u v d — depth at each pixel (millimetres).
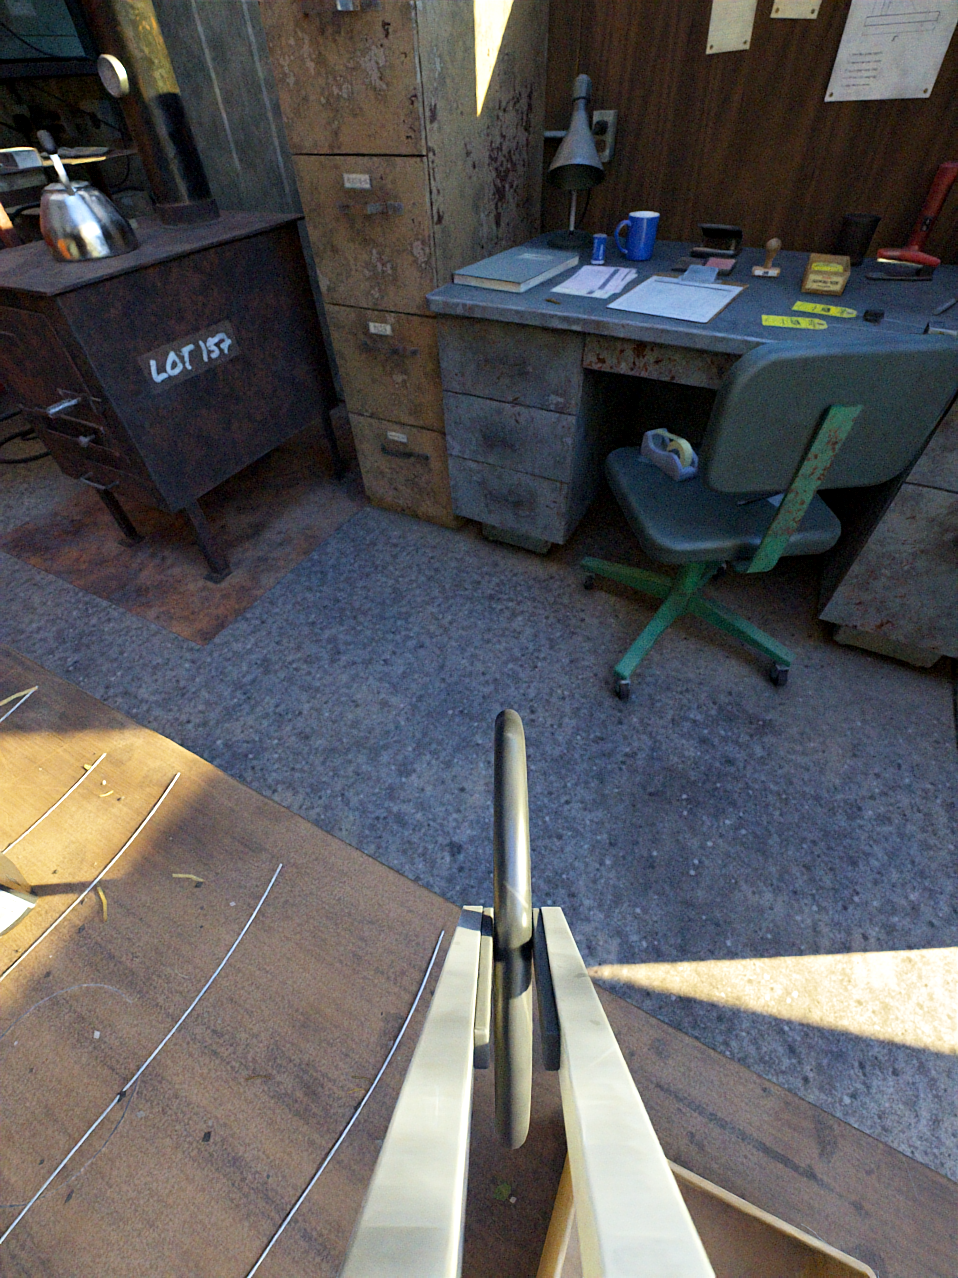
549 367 1239
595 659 1438
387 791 1196
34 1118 205
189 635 1544
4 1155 198
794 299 1142
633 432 1959
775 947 961
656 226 1344
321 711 1350
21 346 1245
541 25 1314
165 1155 197
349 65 1055
